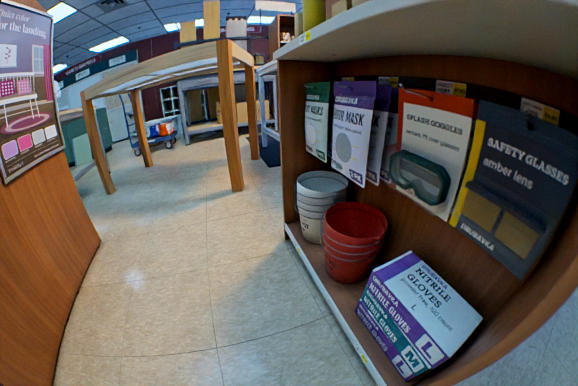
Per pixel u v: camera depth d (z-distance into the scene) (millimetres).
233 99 949
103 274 585
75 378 214
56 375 181
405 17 140
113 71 3086
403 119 314
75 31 1684
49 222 401
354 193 614
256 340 453
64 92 2614
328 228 459
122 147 2985
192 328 467
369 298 381
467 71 204
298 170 679
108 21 2106
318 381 354
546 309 56
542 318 57
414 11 120
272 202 1065
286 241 800
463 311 240
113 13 1923
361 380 343
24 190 282
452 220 247
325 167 710
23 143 263
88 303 454
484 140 171
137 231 844
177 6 2743
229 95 908
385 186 476
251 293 587
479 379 244
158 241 788
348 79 500
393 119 365
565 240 72
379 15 151
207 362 386
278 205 1038
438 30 145
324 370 377
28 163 297
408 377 261
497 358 89
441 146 257
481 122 167
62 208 488
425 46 220
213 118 2801
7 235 190
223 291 590
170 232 847
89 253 625
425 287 302
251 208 1018
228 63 825
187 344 422
